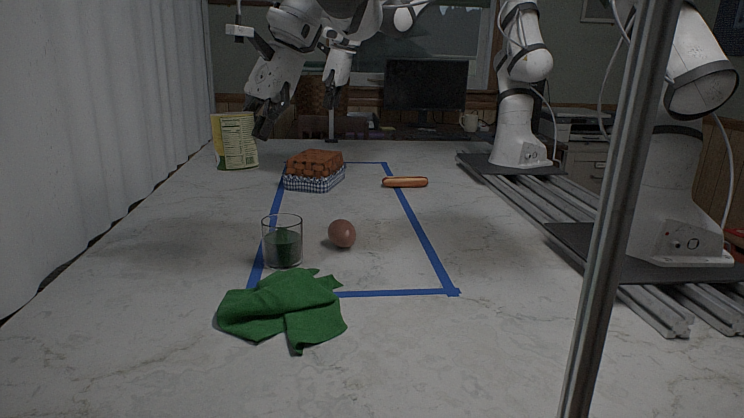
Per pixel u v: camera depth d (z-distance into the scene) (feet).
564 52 9.960
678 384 2.106
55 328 2.335
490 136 8.764
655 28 1.062
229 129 2.716
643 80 1.099
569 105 10.312
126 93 3.935
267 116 2.785
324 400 1.930
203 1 6.323
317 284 2.661
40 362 2.090
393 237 3.604
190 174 5.070
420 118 9.680
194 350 2.209
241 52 9.453
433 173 5.488
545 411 1.917
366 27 2.770
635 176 1.179
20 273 2.492
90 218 3.346
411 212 4.163
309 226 3.757
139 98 4.160
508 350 2.298
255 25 9.310
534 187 4.683
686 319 2.409
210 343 2.264
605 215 1.252
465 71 9.308
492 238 3.658
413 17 4.159
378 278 2.960
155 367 2.086
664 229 2.922
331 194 4.578
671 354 2.316
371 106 9.993
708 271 2.875
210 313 2.512
